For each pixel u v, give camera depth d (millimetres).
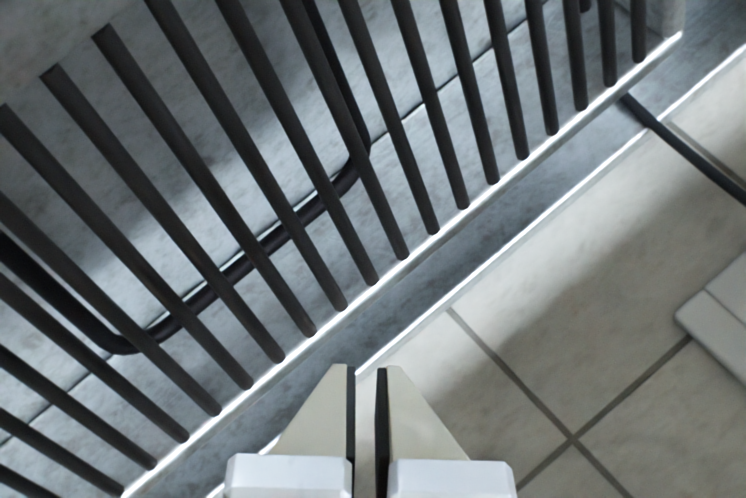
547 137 486
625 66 493
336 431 224
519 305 589
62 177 318
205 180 357
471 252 594
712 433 543
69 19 280
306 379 584
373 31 453
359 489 567
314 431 224
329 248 486
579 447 553
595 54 498
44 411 483
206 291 453
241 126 352
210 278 396
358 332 588
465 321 592
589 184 602
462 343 587
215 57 407
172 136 334
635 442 548
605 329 575
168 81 400
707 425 545
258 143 455
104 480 442
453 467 206
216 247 484
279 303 480
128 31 373
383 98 389
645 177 605
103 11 285
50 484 467
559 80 496
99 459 467
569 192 597
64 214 412
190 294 491
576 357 572
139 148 414
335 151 492
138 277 371
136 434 468
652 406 554
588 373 567
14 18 270
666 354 563
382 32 457
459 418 571
